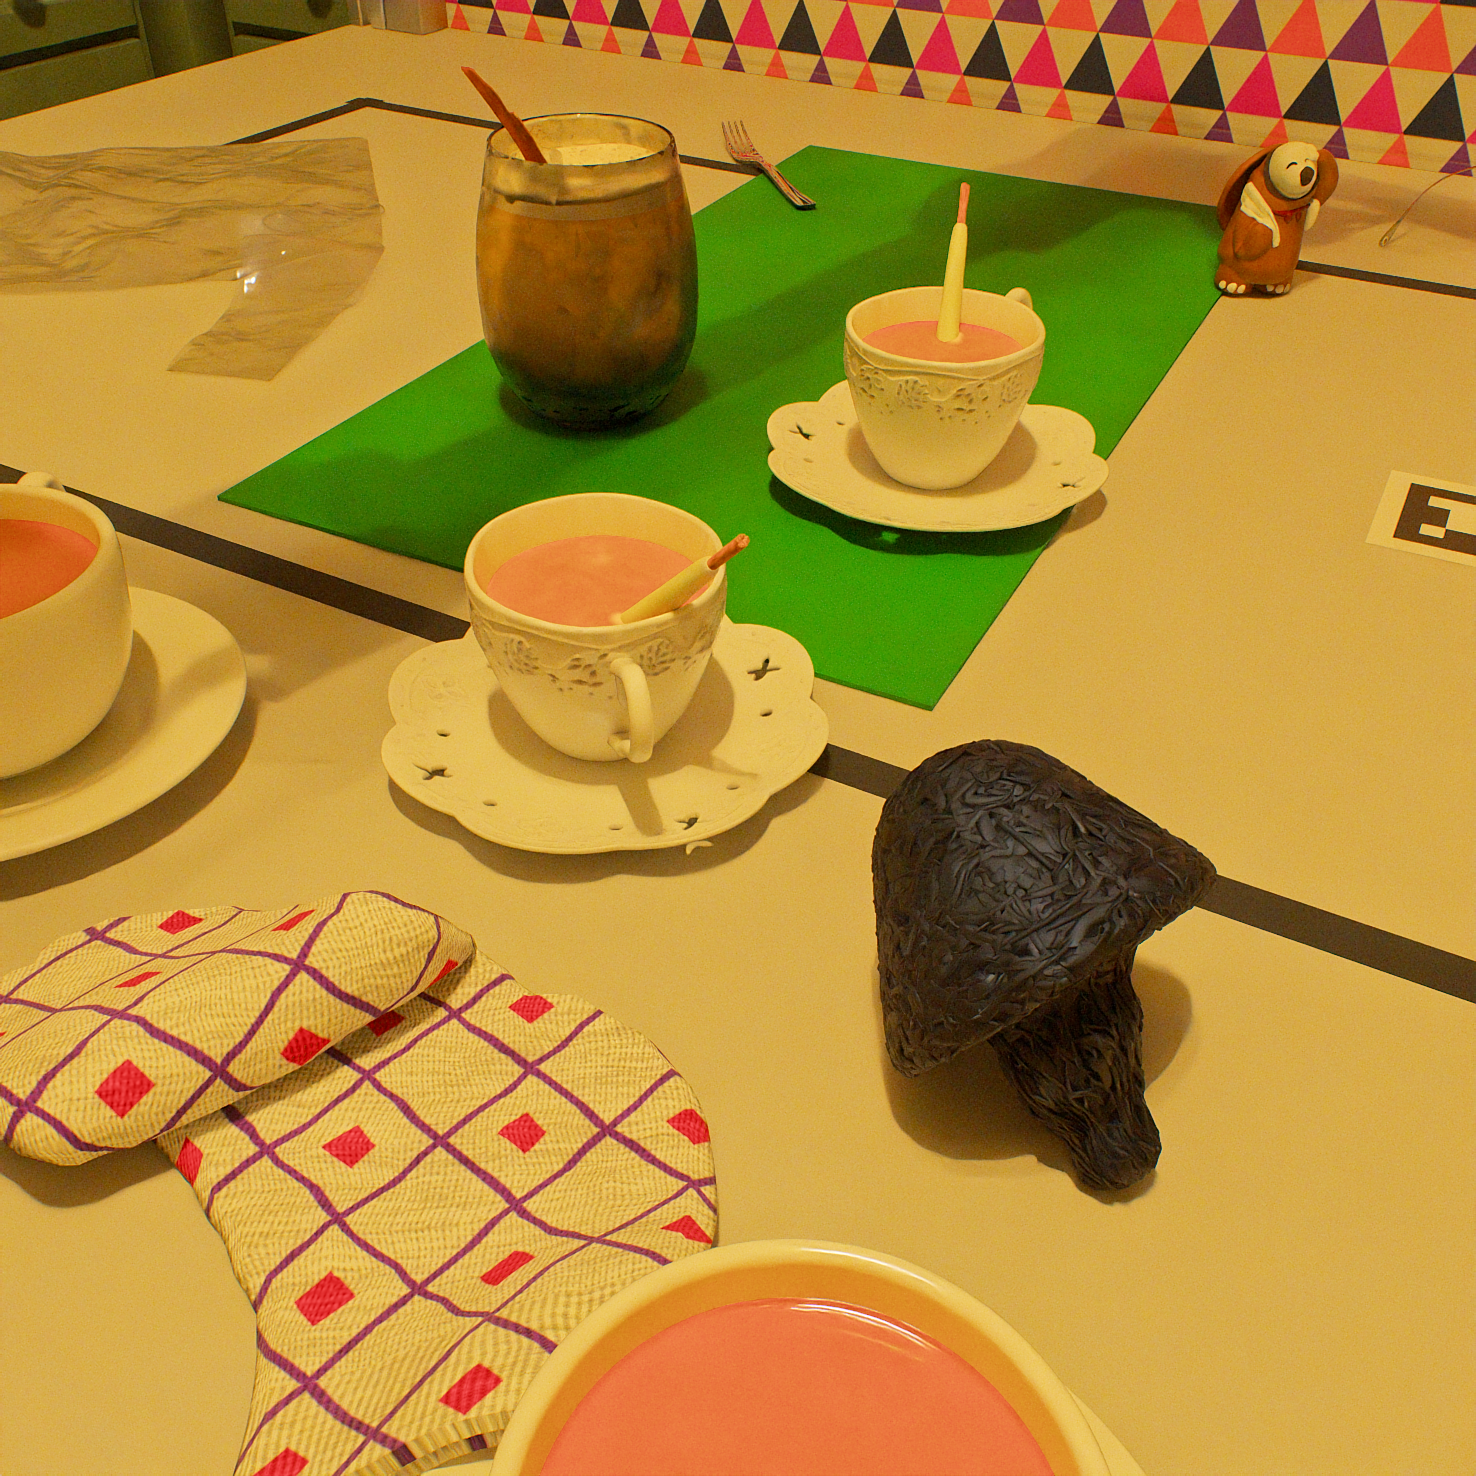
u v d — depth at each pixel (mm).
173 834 443
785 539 583
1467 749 483
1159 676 514
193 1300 321
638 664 421
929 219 894
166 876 428
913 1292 247
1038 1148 355
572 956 404
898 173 967
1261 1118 363
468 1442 272
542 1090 357
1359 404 694
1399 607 552
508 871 431
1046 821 331
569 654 416
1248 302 797
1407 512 610
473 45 1245
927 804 342
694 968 401
